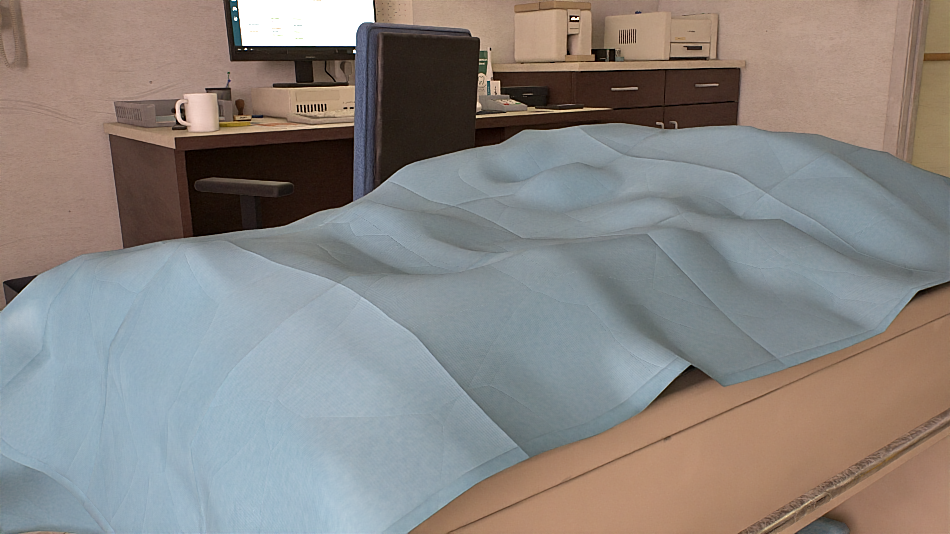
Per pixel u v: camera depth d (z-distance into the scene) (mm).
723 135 654
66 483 483
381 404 282
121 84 2474
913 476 723
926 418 532
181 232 1992
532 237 532
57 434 508
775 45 3406
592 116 2692
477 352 314
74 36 2371
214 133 1955
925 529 722
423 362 302
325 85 2578
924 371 516
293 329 347
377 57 1491
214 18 2608
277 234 510
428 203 602
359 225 508
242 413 323
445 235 502
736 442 393
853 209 551
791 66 3362
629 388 326
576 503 327
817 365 420
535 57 3179
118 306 467
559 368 325
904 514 736
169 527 373
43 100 2353
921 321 489
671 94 3267
